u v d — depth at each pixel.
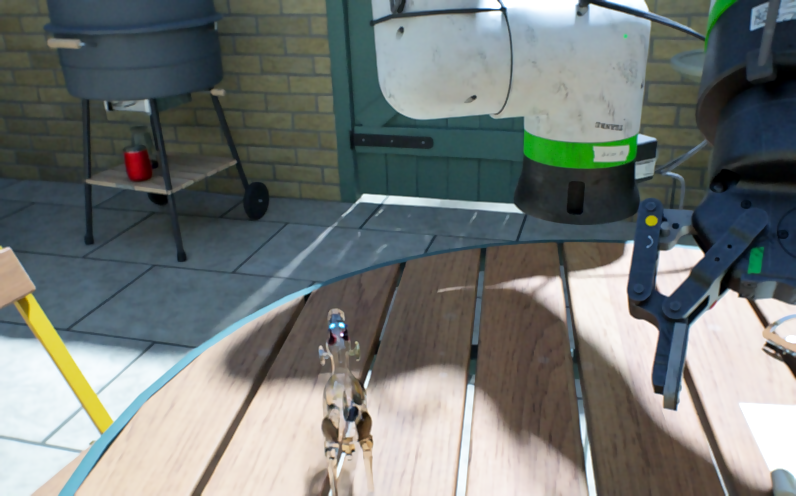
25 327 2.142
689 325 0.338
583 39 0.751
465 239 2.636
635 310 0.360
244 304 2.231
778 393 0.532
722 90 0.381
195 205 3.054
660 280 0.702
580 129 0.797
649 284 0.352
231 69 2.910
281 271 2.438
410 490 0.452
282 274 2.417
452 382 0.557
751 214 0.345
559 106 0.793
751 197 0.359
